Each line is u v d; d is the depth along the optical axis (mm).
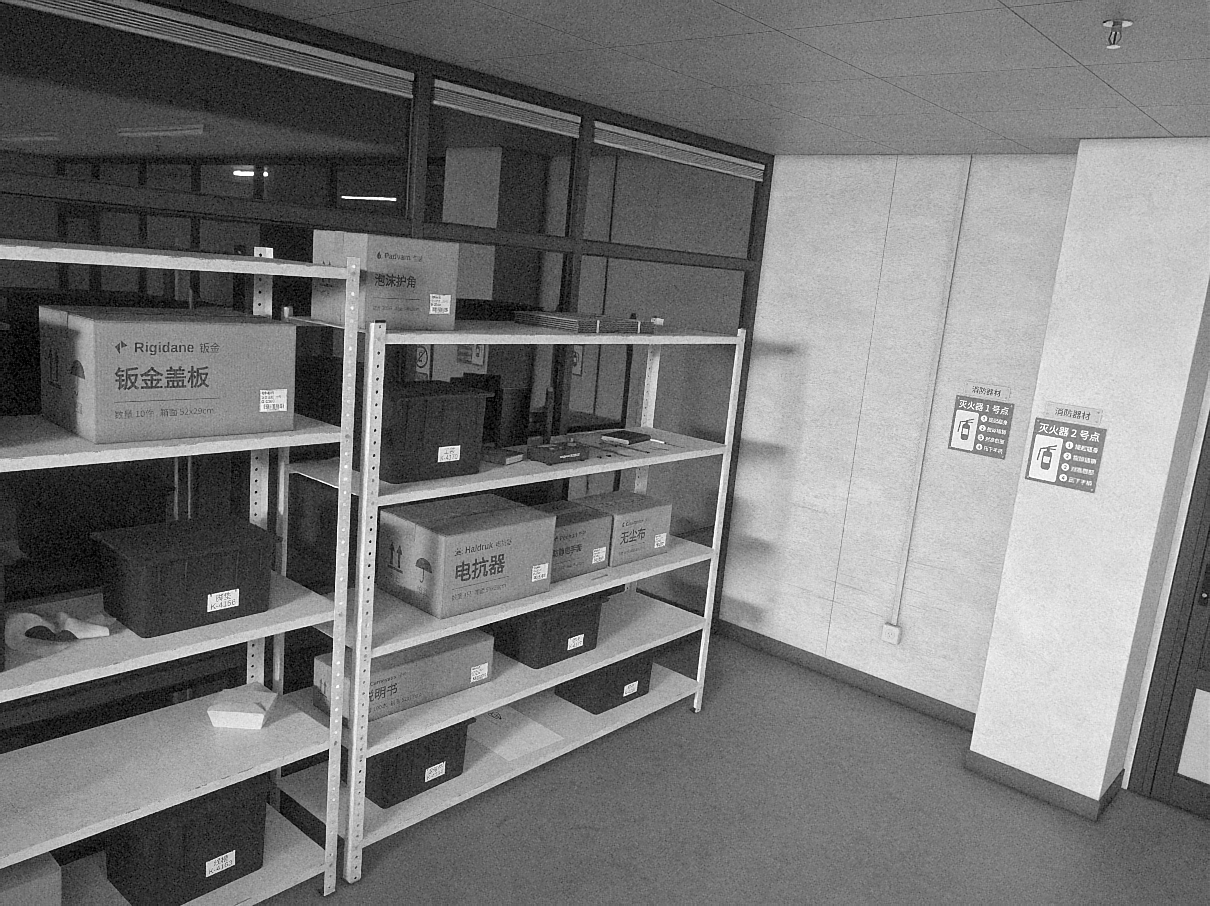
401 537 3353
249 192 4578
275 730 2933
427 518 3365
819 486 5017
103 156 4473
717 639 5443
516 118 3663
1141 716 4095
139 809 2483
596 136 4014
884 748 4331
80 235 4032
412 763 3308
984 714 4143
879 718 4630
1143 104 2995
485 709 3405
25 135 4219
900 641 4794
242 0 2733
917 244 4556
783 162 4987
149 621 2500
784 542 5188
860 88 3149
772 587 5264
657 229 5570
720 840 3508
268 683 4405
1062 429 3827
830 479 4971
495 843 3366
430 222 3479
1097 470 3755
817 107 3558
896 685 4821
